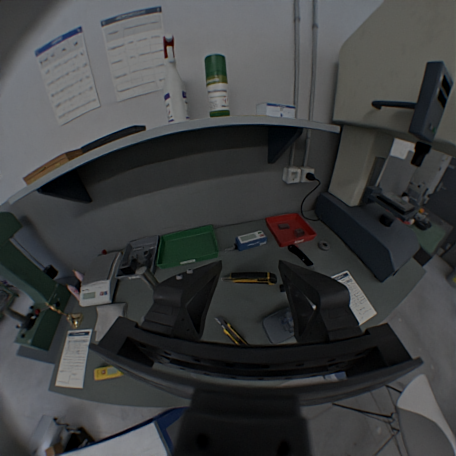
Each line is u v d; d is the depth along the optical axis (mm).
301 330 82
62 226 503
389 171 802
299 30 237
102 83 248
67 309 512
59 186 309
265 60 320
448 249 1000
